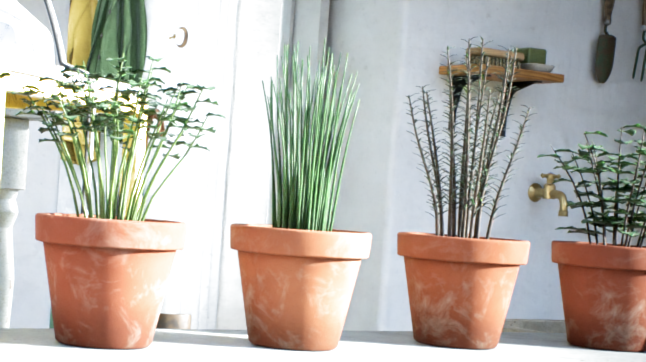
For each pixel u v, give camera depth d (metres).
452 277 1.557
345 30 4.006
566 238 4.151
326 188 1.453
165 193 5.247
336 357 1.408
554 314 4.146
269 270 1.428
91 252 1.320
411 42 3.810
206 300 5.164
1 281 2.592
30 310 3.286
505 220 4.026
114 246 1.311
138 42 5.413
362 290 3.892
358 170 3.929
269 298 1.434
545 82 3.914
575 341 1.702
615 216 1.742
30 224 3.272
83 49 5.641
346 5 4.007
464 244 1.542
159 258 1.344
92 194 5.752
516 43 4.002
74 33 5.645
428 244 1.557
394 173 3.814
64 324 1.349
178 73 5.200
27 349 1.305
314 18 4.037
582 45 4.131
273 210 1.479
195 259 5.142
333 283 1.432
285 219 1.462
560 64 4.093
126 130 1.303
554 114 4.094
